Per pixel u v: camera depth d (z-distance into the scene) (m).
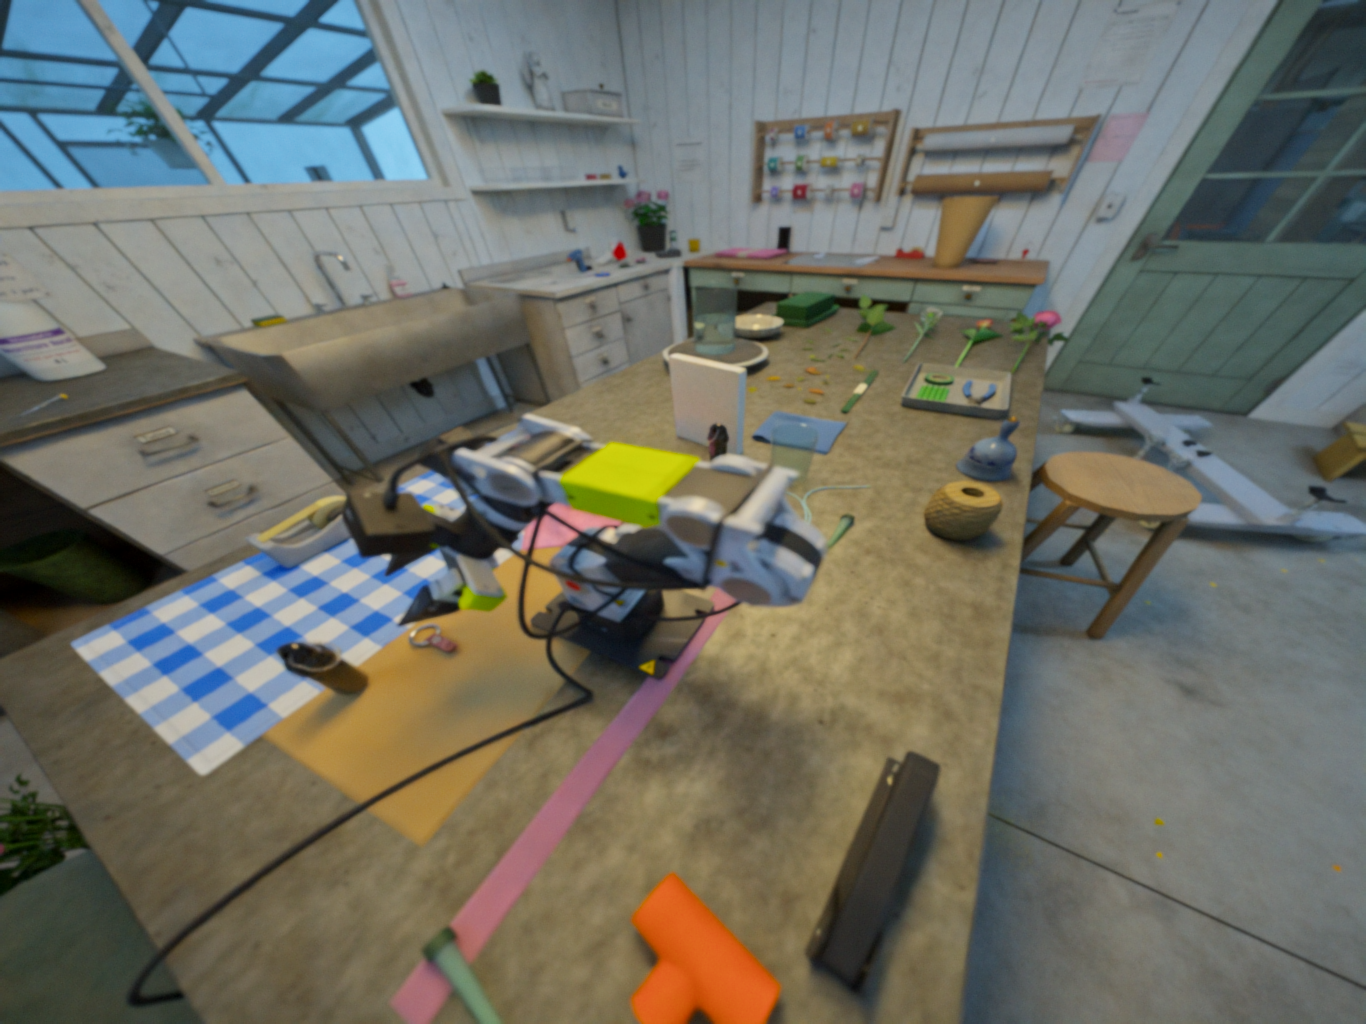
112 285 1.497
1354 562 1.620
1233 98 1.839
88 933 0.528
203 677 0.502
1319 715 1.185
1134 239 2.251
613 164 2.948
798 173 2.702
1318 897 0.896
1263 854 0.954
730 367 0.738
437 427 2.651
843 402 1.042
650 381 1.186
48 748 0.443
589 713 0.455
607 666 0.498
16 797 1.122
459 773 0.412
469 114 2.107
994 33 2.008
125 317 1.546
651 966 0.308
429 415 2.588
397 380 1.858
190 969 0.314
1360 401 2.286
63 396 1.210
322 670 0.428
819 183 2.689
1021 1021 0.779
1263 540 1.726
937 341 1.381
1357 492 1.949
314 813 0.390
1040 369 1.169
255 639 0.542
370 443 2.380
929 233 2.614
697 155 2.881
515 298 2.137
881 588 0.578
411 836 0.374
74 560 1.383
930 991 0.294
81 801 0.403
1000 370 1.172
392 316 2.132
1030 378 1.122
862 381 1.141
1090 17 1.859
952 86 2.169
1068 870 0.942
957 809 0.377
